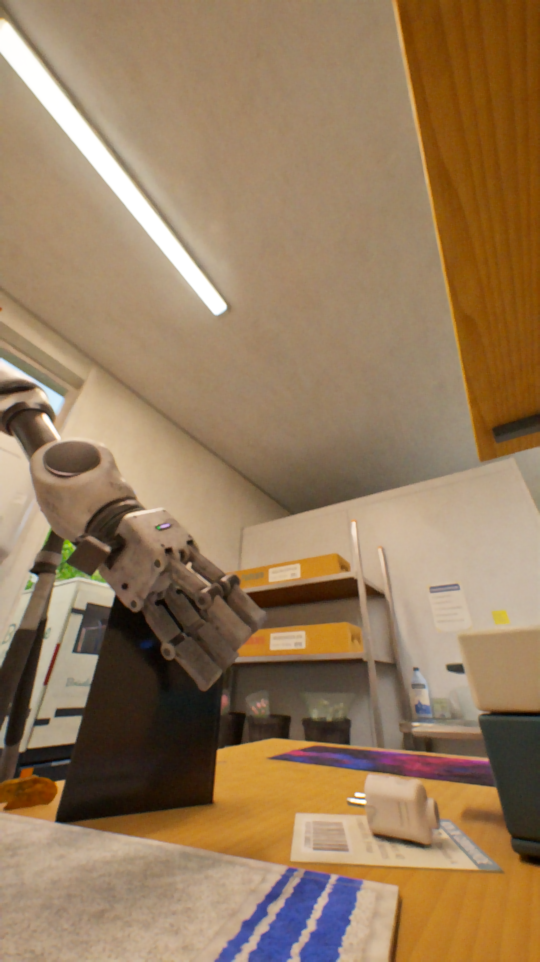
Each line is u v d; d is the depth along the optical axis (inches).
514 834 9.28
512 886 7.93
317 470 139.66
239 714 88.13
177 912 6.63
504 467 90.38
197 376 97.77
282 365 94.20
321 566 82.91
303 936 6.02
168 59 48.35
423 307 79.55
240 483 140.09
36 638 28.32
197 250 69.51
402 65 48.66
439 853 9.37
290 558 113.54
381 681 82.56
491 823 11.63
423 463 134.73
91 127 53.64
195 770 13.53
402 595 89.14
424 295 77.12
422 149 12.65
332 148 56.21
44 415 19.71
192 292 76.93
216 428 117.41
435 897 7.48
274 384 100.14
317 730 67.64
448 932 6.41
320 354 91.00
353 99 51.51
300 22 45.58
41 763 111.48
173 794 12.89
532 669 10.60
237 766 19.61
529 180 13.33
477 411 24.45
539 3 9.89
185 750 13.69
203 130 54.50
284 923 6.35
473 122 11.97
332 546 107.10
